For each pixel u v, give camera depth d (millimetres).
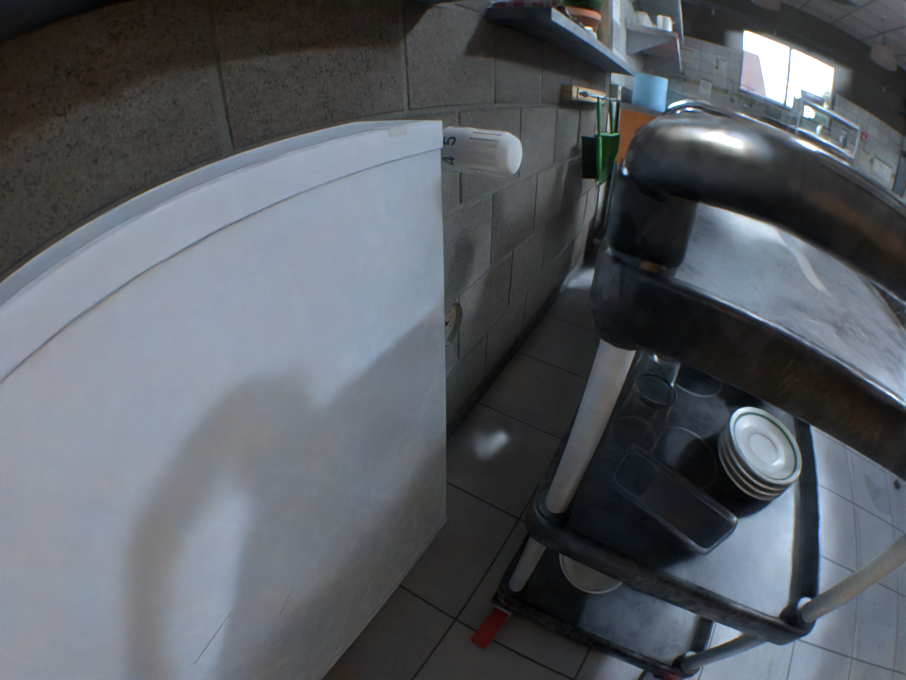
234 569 281
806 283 263
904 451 107
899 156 1807
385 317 338
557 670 659
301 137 265
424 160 290
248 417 246
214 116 270
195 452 216
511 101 693
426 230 336
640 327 205
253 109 298
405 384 415
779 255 309
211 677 290
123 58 164
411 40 404
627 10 1211
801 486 405
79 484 148
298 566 366
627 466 476
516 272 1101
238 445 247
